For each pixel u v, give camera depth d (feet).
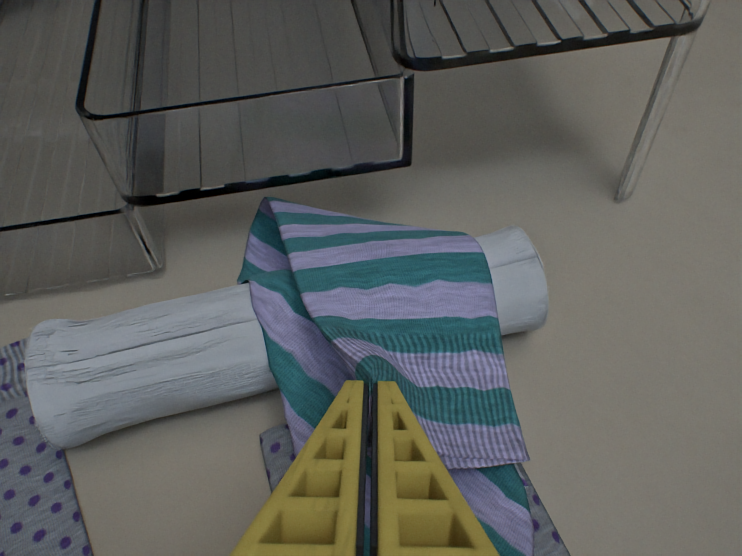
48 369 0.539
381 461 0.348
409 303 0.564
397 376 0.491
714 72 0.956
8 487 0.587
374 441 0.374
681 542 0.543
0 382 0.658
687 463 0.585
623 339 0.671
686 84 0.940
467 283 0.581
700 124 0.883
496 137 0.882
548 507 0.565
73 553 0.549
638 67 0.971
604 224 0.773
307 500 0.311
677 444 0.597
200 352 0.555
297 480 0.329
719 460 0.586
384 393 0.435
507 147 0.868
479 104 0.930
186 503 0.579
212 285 0.737
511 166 0.844
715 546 0.540
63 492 0.584
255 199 0.823
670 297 0.702
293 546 0.278
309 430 0.561
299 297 0.569
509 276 0.600
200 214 0.810
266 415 0.631
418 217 0.792
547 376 0.647
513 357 0.662
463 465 0.492
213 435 0.620
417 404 0.500
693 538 0.544
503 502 0.549
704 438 0.600
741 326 0.675
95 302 0.728
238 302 0.578
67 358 0.545
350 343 0.488
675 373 0.643
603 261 0.737
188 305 0.579
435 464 0.346
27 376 0.536
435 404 0.518
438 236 0.627
